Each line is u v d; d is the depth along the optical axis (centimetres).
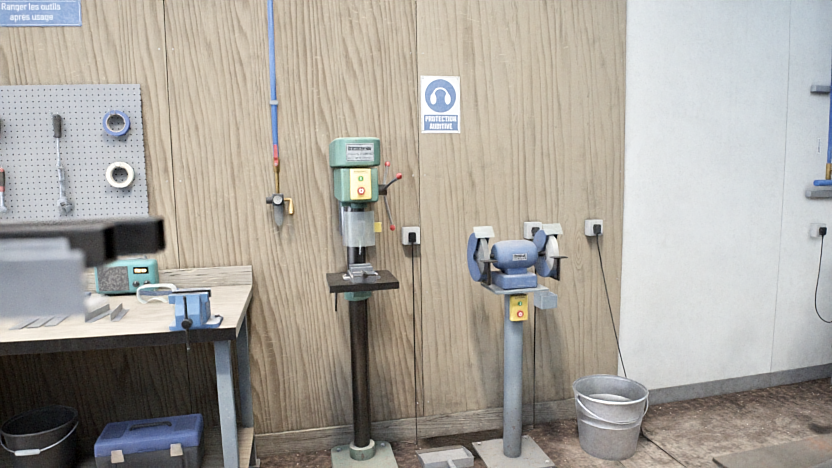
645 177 304.0
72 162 236.5
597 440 262.2
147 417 258.8
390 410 285.3
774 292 334.0
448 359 288.9
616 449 259.9
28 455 200.7
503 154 282.1
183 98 245.7
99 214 241.6
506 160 282.8
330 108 260.5
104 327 187.7
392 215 273.2
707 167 312.2
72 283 32.7
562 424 301.9
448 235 280.8
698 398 329.4
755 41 309.8
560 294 298.7
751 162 318.7
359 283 218.1
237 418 268.4
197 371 261.5
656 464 256.9
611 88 290.9
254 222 259.2
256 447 271.0
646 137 301.2
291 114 257.0
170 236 251.6
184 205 251.3
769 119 318.1
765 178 322.3
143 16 237.8
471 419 294.8
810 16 316.5
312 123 259.6
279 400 271.9
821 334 347.1
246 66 250.0
